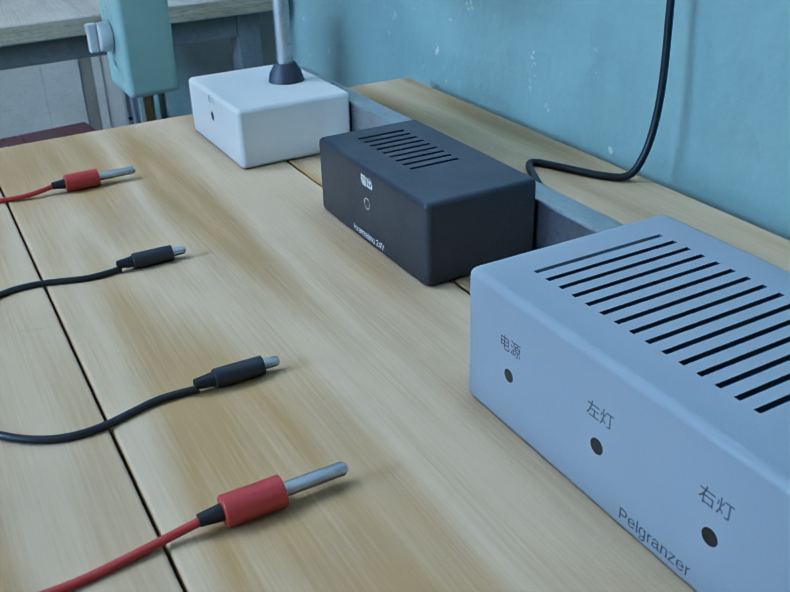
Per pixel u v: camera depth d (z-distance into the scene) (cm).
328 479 38.1
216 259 59.0
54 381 46.6
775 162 62.3
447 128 82.2
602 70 75.6
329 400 44.4
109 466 40.2
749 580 29.8
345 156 60.2
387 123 71.3
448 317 51.3
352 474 39.3
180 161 76.4
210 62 170.6
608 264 41.0
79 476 39.7
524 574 33.8
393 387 45.2
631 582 33.3
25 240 63.0
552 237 55.6
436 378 45.8
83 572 34.5
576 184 69.0
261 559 34.9
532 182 55.1
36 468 40.2
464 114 85.9
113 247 61.2
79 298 54.7
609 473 35.5
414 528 36.2
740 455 28.9
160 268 58.1
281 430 42.3
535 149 76.4
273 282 55.9
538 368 38.1
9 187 72.1
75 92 297.3
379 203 57.2
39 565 34.9
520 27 84.0
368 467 39.7
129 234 63.1
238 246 60.7
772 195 63.3
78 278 56.4
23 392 45.7
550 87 82.3
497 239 55.5
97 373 47.1
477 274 40.8
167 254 58.3
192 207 67.1
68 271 58.1
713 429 30.0
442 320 51.1
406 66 104.8
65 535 36.4
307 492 38.3
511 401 40.8
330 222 63.9
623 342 34.9
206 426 42.7
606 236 43.7
